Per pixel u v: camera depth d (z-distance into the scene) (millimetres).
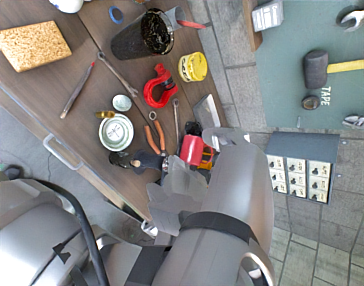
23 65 326
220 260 84
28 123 863
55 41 357
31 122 871
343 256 1307
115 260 100
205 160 718
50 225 99
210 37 732
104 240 131
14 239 88
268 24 539
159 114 616
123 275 93
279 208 1361
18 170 1010
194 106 754
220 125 930
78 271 88
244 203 114
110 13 458
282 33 587
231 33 683
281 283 1340
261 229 114
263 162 143
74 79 415
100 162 481
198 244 93
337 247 1329
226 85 851
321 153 708
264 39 624
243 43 686
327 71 551
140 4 514
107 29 458
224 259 85
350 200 955
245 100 855
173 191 283
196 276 78
